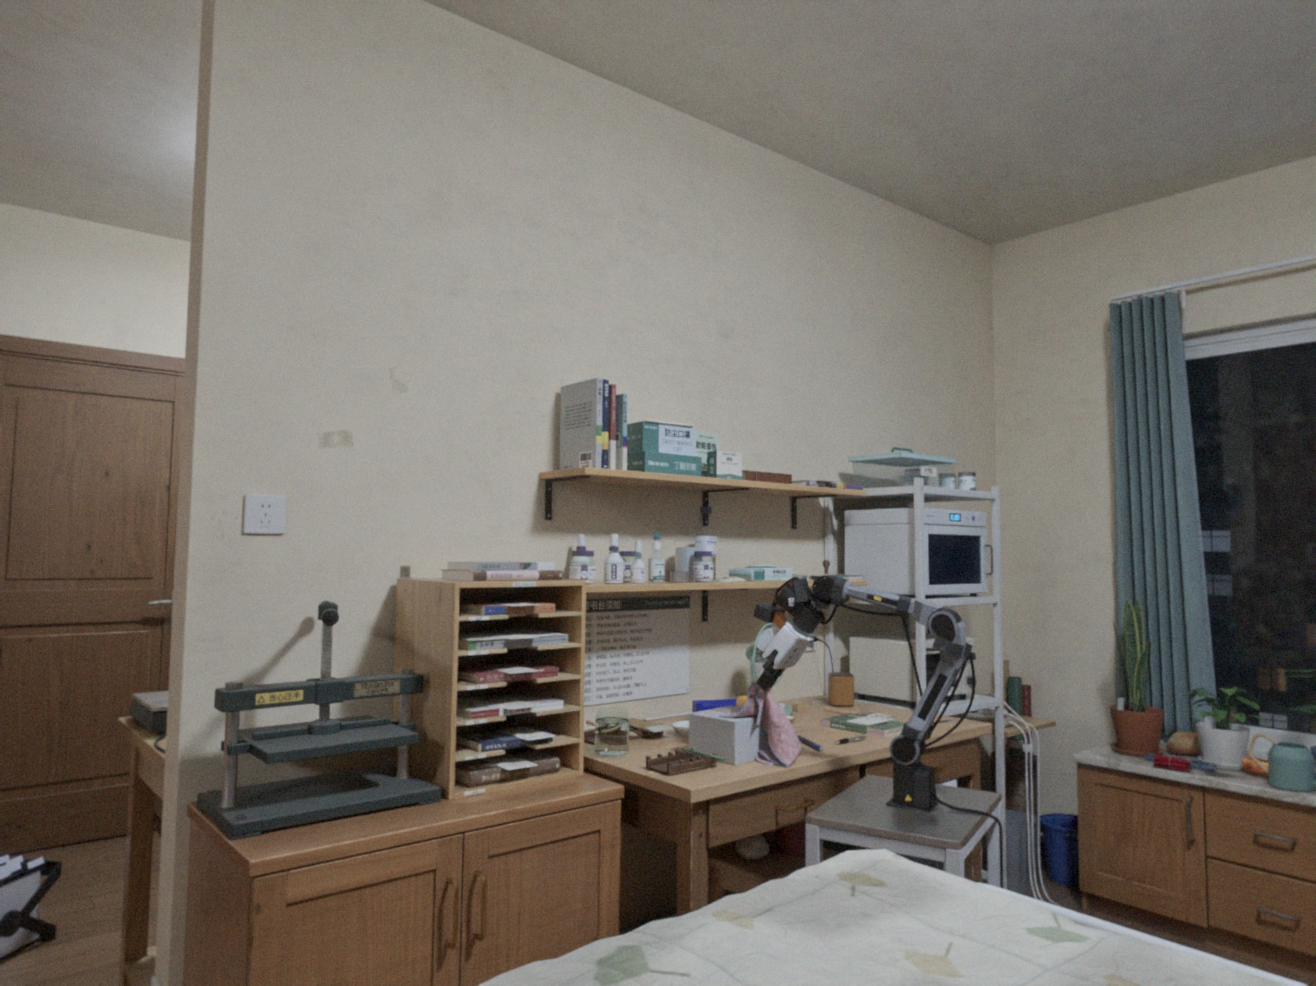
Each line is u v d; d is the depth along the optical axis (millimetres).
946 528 3001
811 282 3210
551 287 2486
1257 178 3238
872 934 569
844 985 504
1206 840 2833
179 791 1834
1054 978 514
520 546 2381
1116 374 3451
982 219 3728
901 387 3534
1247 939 2774
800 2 2271
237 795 1784
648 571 2491
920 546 2874
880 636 3152
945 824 1799
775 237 3097
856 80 2643
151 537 3950
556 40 2452
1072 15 2314
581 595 2115
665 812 1977
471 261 2329
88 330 3831
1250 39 2413
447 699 1901
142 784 2378
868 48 2475
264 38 2018
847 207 3367
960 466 3781
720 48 2483
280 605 1979
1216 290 3321
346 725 1862
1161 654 3317
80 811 3728
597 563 2541
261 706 1736
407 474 2186
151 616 3931
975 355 3901
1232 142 3013
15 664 3615
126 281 3932
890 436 3471
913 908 610
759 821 2009
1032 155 3127
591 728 2481
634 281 2680
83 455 3801
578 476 2317
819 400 3206
